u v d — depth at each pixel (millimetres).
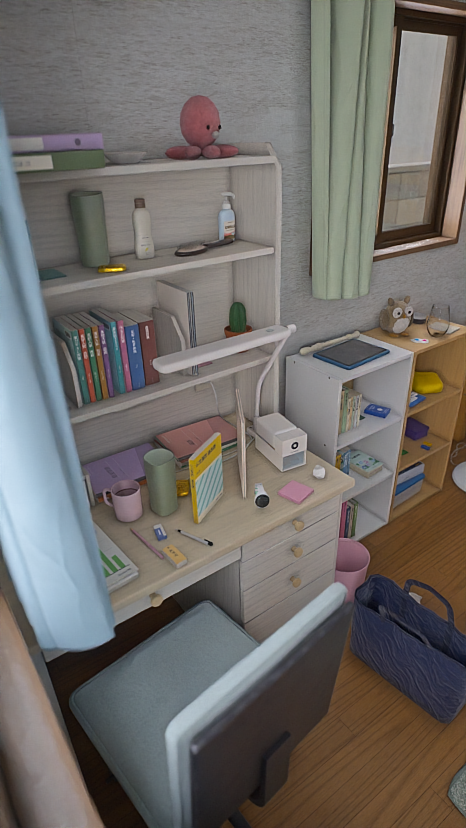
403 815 1413
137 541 1359
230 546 1341
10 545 793
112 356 1414
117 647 1917
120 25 1279
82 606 851
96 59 1278
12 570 893
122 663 1341
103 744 1174
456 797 1439
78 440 1620
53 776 659
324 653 973
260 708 860
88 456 1664
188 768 822
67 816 619
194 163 1262
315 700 1071
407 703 1693
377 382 2229
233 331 1672
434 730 1613
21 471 691
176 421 1819
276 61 1559
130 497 1386
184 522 1420
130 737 1170
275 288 1561
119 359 1408
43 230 1322
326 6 1485
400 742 1585
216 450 1421
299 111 1673
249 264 1625
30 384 650
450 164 2313
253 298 1663
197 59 1421
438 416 2535
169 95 1415
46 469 707
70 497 758
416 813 1416
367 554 1962
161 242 1525
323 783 1492
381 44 1559
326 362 1980
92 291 1461
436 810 1420
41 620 869
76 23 1223
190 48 1399
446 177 2338
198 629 1431
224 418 1927
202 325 1726
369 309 2261
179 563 1267
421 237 2391
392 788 1473
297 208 1820
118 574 1238
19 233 602
